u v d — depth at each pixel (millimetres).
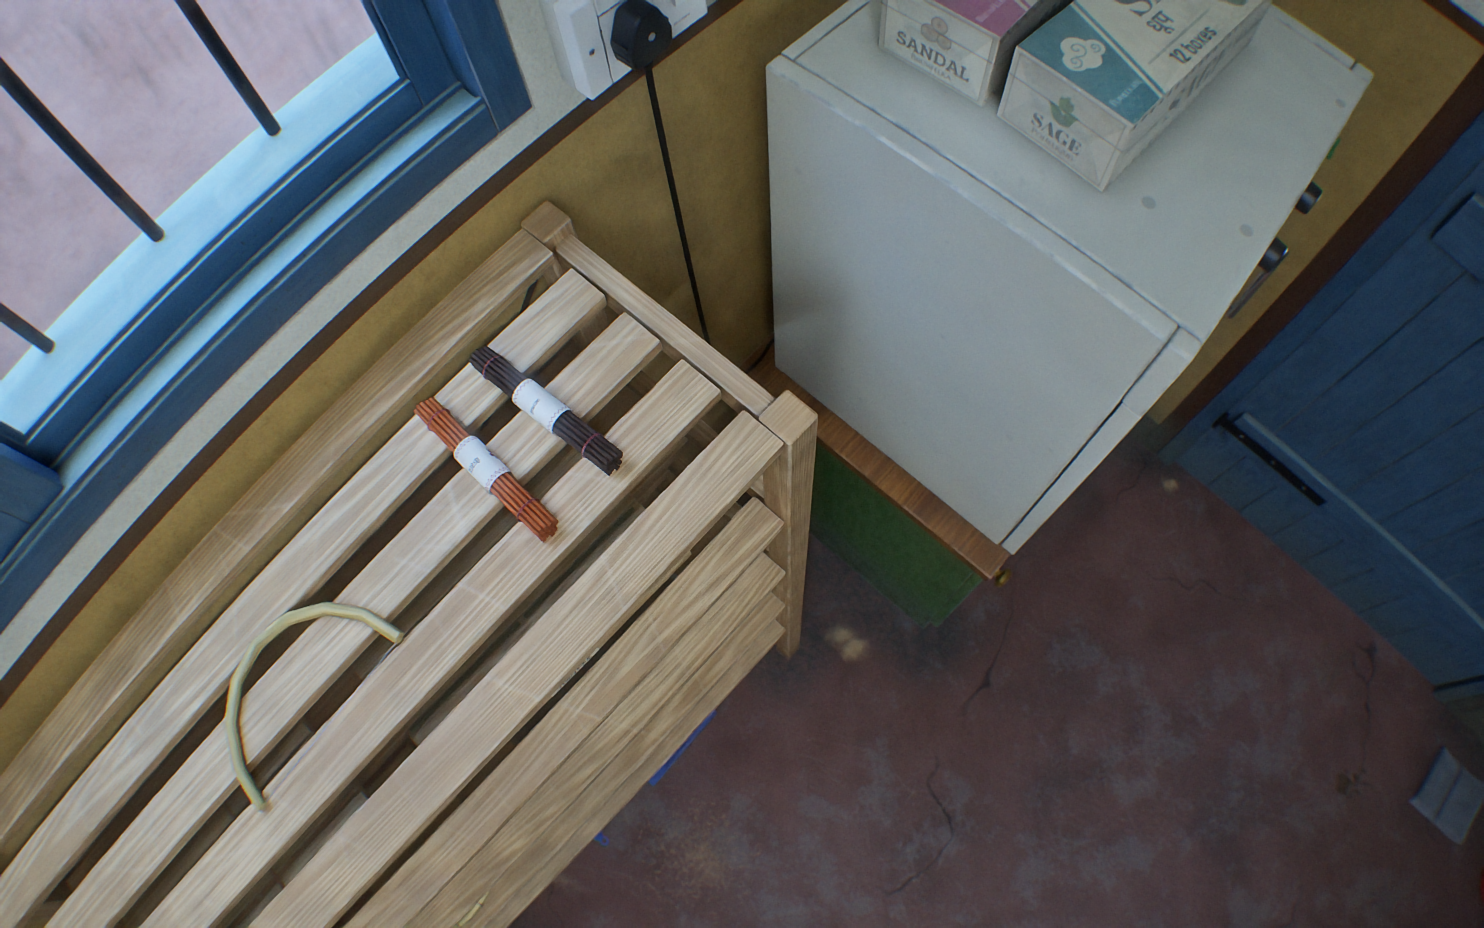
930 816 1589
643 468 619
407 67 546
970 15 646
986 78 683
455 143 587
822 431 1281
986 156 696
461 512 610
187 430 545
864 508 1403
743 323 1235
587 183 742
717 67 772
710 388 639
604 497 611
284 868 689
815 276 987
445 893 874
